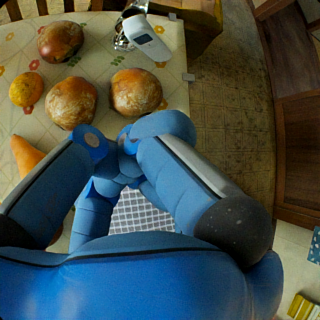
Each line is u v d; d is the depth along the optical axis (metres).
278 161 1.400
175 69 0.392
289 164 1.297
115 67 0.355
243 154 1.300
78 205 0.093
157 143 0.063
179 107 0.399
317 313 0.718
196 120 1.179
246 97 1.295
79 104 0.286
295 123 1.208
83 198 0.092
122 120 0.366
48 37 0.256
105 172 0.081
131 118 0.358
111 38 0.347
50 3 0.831
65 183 0.055
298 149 1.203
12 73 0.286
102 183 0.090
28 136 0.311
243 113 1.289
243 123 1.291
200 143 1.193
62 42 0.271
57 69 0.319
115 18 0.344
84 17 0.323
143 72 0.320
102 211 0.091
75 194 0.060
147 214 0.318
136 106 0.322
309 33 1.684
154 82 0.327
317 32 1.622
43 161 0.055
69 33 0.275
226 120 1.246
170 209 0.051
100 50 0.342
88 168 0.068
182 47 0.395
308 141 1.106
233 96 1.258
